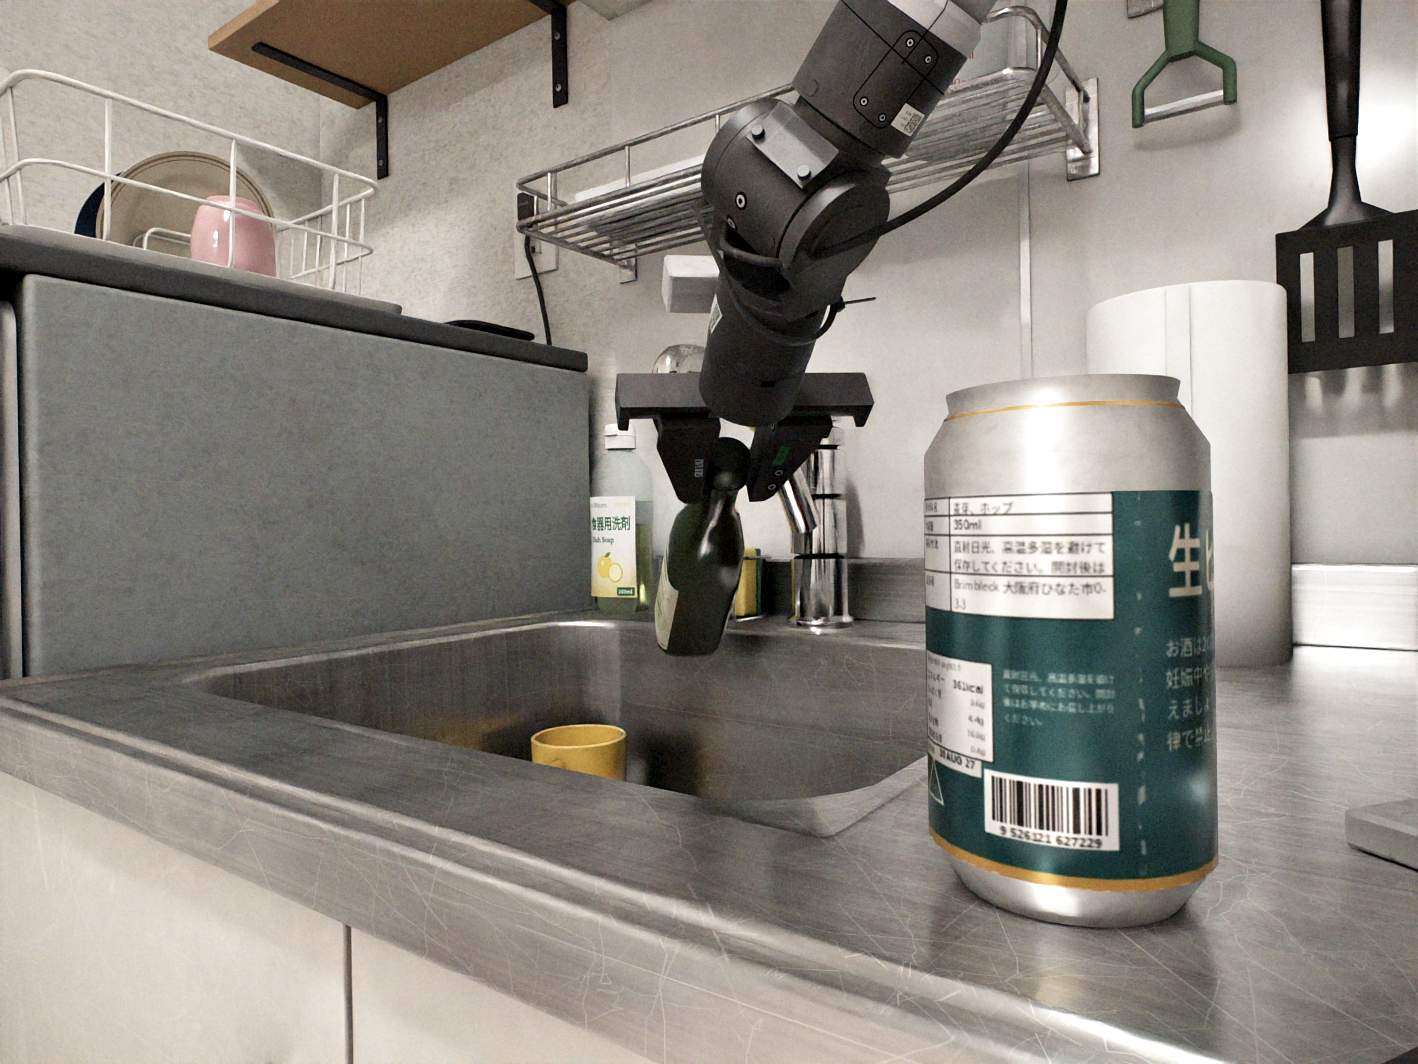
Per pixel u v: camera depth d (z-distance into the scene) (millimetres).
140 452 620
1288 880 221
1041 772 194
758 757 738
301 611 712
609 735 794
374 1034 279
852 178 379
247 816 305
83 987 417
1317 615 600
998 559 199
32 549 570
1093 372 586
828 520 746
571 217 828
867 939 194
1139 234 677
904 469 792
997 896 206
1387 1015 161
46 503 575
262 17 1052
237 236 759
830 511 747
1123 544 189
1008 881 199
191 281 649
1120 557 189
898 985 173
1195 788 194
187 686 568
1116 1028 152
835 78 362
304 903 284
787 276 401
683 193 772
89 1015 413
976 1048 156
